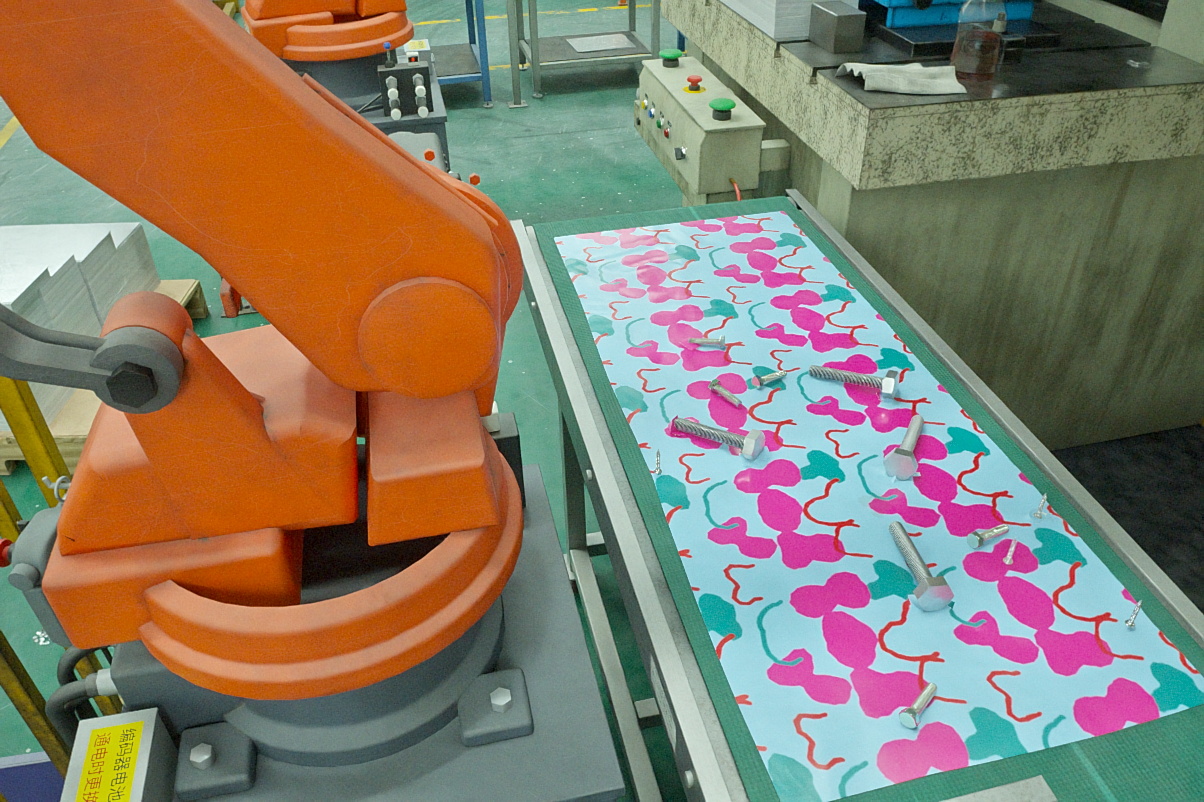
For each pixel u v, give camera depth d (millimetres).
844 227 1965
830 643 1005
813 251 1742
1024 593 1056
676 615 1052
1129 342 2354
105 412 994
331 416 979
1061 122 1783
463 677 1176
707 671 980
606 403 1368
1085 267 2173
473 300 915
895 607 1044
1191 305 2328
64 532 966
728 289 1631
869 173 1756
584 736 1146
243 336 1091
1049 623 1019
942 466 1238
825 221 1856
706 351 1473
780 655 994
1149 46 2023
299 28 2840
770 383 1400
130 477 939
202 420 918
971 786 865
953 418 1322
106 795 987
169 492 959
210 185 806
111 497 947
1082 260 2158
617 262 1719
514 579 1360
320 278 881
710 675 976
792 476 1228
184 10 730
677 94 2251
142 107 756
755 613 1042
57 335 809
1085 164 1854
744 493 1203
